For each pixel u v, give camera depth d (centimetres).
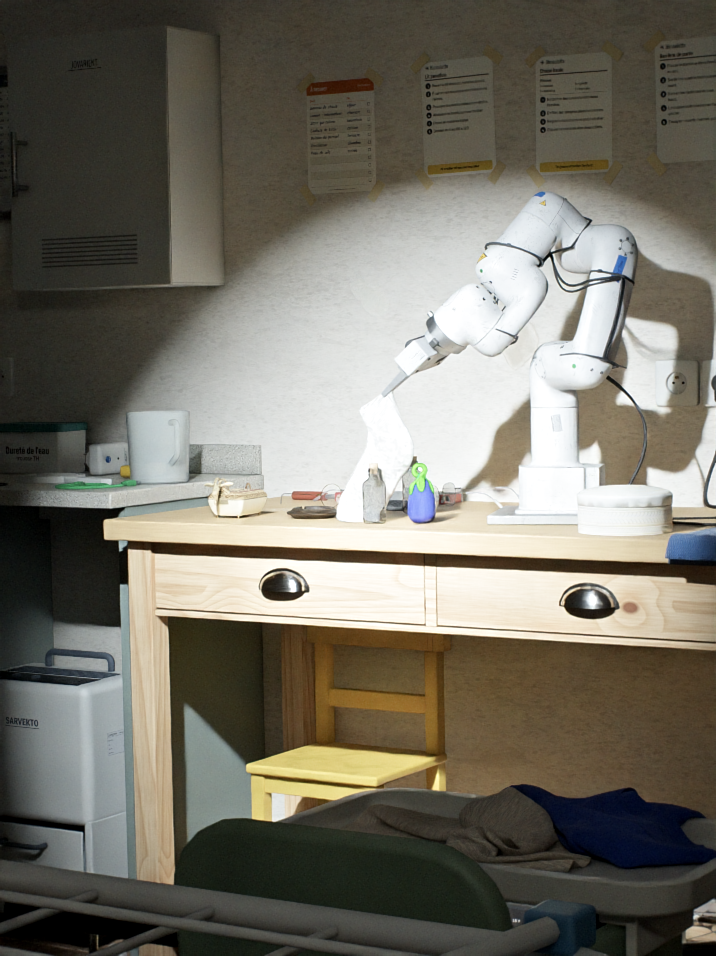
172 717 416.7
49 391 468.5
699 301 389.8
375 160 422.7
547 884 177.7
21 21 466.0
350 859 165.9
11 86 444.8
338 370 430.2
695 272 389.8
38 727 423.5
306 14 428.6
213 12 440.0
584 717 407.1
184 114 429.8
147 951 392.9
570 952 89.9
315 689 421.0
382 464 371.2
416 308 420.1
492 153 409.2
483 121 409.8
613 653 403.2
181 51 428.6
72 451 455.6
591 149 398.6
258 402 440.6
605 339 356.6
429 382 419.7
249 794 439.3
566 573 345.3
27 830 426.6
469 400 415.4
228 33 438.5
